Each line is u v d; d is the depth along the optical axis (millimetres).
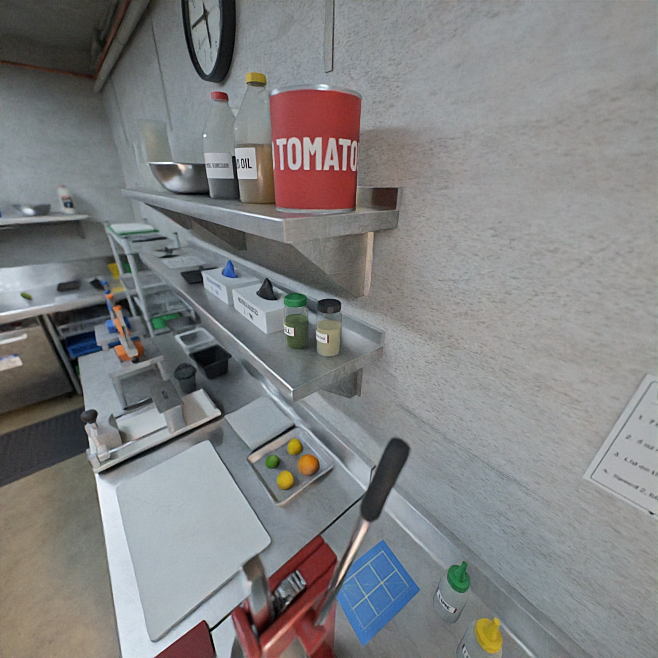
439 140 497
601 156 357
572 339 432
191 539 794
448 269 549
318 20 615
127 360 1256
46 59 2259
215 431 1149
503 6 387
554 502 520
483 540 669
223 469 985
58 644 1249
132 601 686
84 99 2460
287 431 1153
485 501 634
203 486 930
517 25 382
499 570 658
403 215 591
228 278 1001
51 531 1646
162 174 945
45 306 2227
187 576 720
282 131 473
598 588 504
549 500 526
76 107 2447
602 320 400
